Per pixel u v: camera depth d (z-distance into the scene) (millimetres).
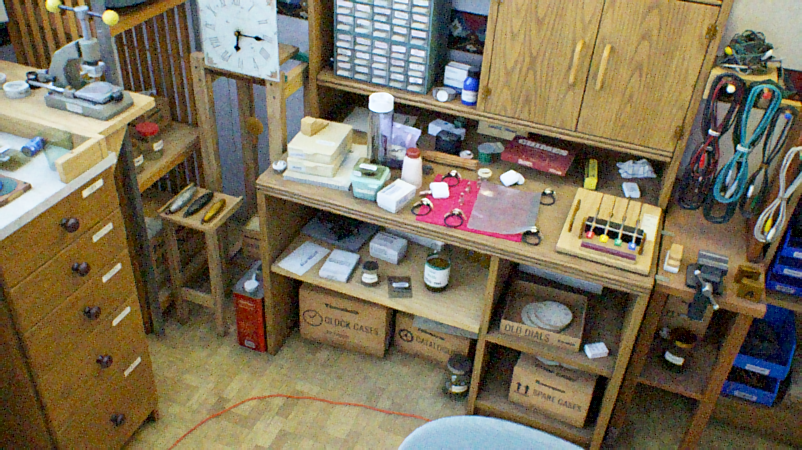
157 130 2182
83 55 1602
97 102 1646
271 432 2151
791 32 1926
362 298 2326
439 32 2061
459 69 2073
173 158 2254
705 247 1915
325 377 2337
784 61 1969
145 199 2512
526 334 2024
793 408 2197
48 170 1560
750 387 2182
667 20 1729
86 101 1650
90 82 1694
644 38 1769
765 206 1826
